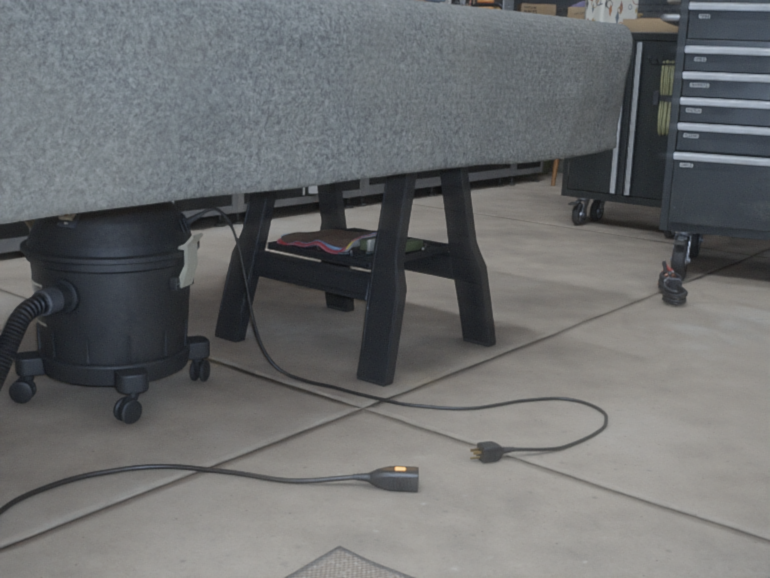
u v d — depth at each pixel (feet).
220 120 4.065
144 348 6.221
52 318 6.141
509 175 18.425
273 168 4.423
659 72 13.035
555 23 6.293
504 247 12.401
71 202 3.626
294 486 5.327
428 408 6.589
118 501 5.073
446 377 7.247
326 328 8.443
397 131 5.075
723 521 5.070
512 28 5.818
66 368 6.169
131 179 3.800
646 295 10.058
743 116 10.154
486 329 7.998
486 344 8.058
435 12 5.184
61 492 5.150
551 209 15.773
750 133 10.063
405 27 4.959
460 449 5.913
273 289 9.778
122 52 3.631
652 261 11.832
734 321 9.134
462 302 8.042
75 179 3.611
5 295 9.188
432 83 5.199
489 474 5.567
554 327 8.719
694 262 11.860
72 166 3.587
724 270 11.448
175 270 6.269
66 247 5.946
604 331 8.642
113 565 4.437
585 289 10.235
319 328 8.436
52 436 5.890
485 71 5.609
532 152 6.301
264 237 7.894
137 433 5.986
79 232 5.953
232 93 4.082
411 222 14.055
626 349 8.114
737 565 4.619
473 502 5.206
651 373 7.499
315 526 4.881
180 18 3.839
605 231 13.859
